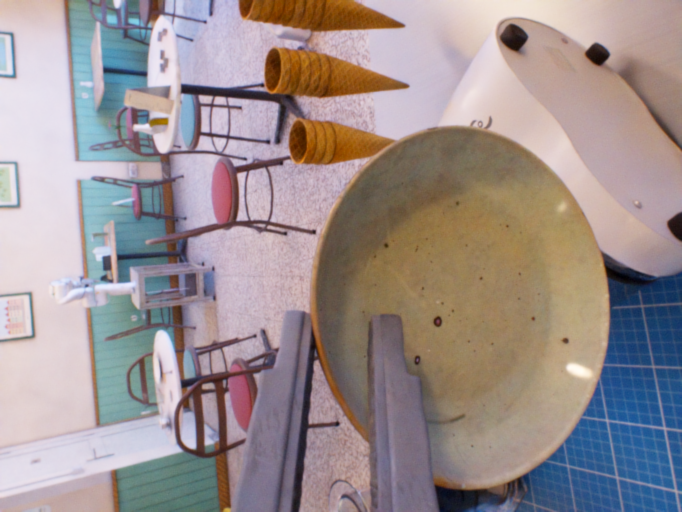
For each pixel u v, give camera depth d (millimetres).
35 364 4992
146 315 5022
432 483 132
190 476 4424
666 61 390
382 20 595
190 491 4418
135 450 4516
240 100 3687
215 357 4676
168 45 2408
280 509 125
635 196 308
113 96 5463
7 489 3851
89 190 5302
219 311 4471
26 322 4962
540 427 225
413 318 218
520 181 239
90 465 4234
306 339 177
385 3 690
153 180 5635
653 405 414
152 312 5565
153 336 5558
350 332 203
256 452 138
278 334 3368
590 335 239
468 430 220
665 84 392
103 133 5396
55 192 5152
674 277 394
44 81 5145
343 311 203
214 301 4582
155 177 5660
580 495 478
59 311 5121
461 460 207
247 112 3584
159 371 3126
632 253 307
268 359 3396
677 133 387
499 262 239
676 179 350
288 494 129
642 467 425
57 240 5142
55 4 5226
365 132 575
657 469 414
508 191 241
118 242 5423
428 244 225
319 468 2977
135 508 4186
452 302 226
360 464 2571
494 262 238
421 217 225
